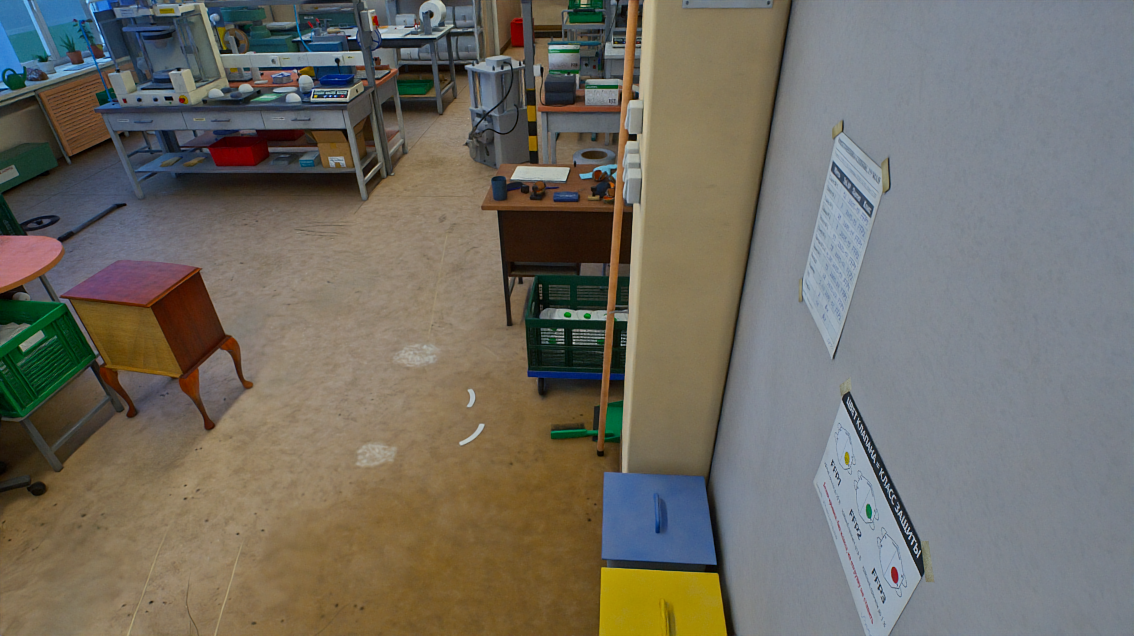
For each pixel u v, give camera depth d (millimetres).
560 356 2770
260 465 2575
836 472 904
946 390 616
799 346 1102
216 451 2646
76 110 5944
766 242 1356
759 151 1365
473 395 2923
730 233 1486
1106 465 410
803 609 1030
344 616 2009
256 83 5130
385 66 5404
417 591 2082
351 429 2748
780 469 1197
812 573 993
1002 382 527
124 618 2006
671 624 1534
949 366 612
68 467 2577
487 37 8859
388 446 2657
